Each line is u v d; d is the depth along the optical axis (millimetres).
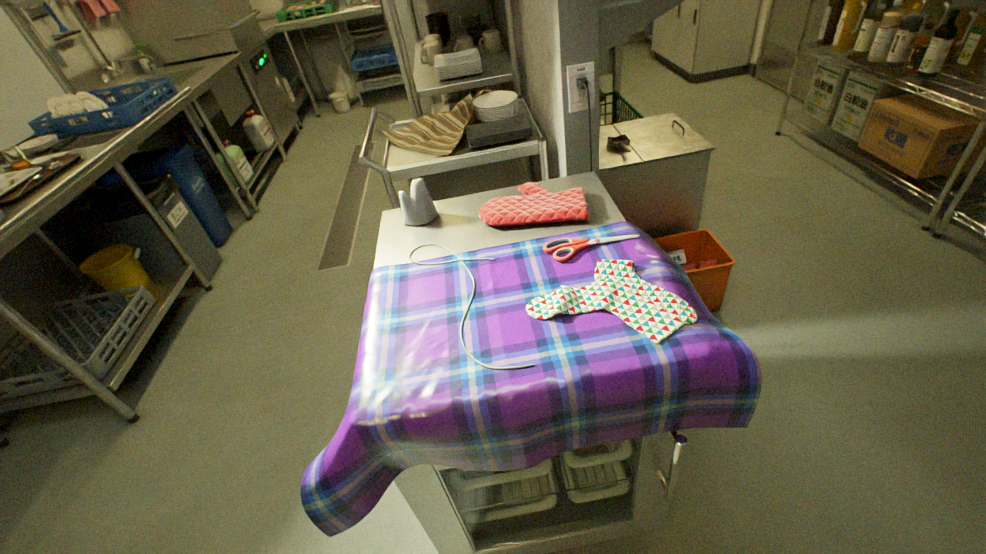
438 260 1047
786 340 1766
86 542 1540
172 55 3338
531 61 1619
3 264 2117
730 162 2842
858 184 2477
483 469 825
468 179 1836
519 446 778
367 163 1380
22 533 1598
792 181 2587
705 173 1818
